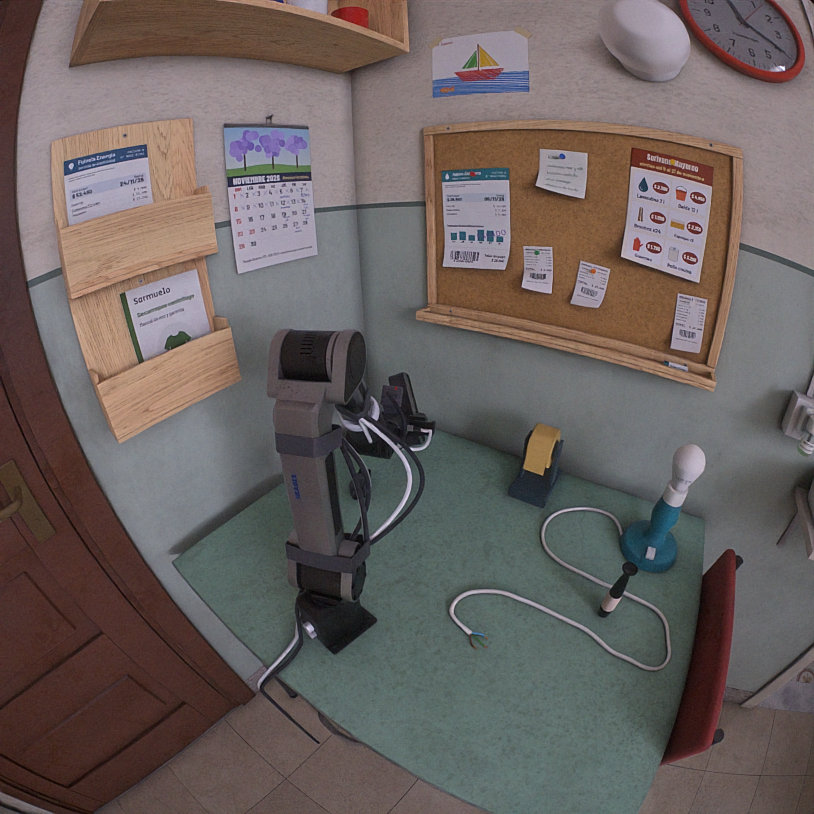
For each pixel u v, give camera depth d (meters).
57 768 0.347
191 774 0.688
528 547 0.660
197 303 0.596
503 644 0.497
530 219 0.641
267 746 0.838
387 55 0.561
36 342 0.376
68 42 0.188
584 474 0.818
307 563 0.456
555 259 0.650
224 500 0.786
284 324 0.802
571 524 0.698
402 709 0.416
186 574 0.605
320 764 0.804
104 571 0.554
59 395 0.440
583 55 0.417
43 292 0.374
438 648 0.500
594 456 0.784
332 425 0.423
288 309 0.799
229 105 0.503
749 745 0.534
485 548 0.666
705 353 0.545
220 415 0.729
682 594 0.513
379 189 0.801
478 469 0.864
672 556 0.567
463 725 0.391
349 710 0.414
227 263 0.641
